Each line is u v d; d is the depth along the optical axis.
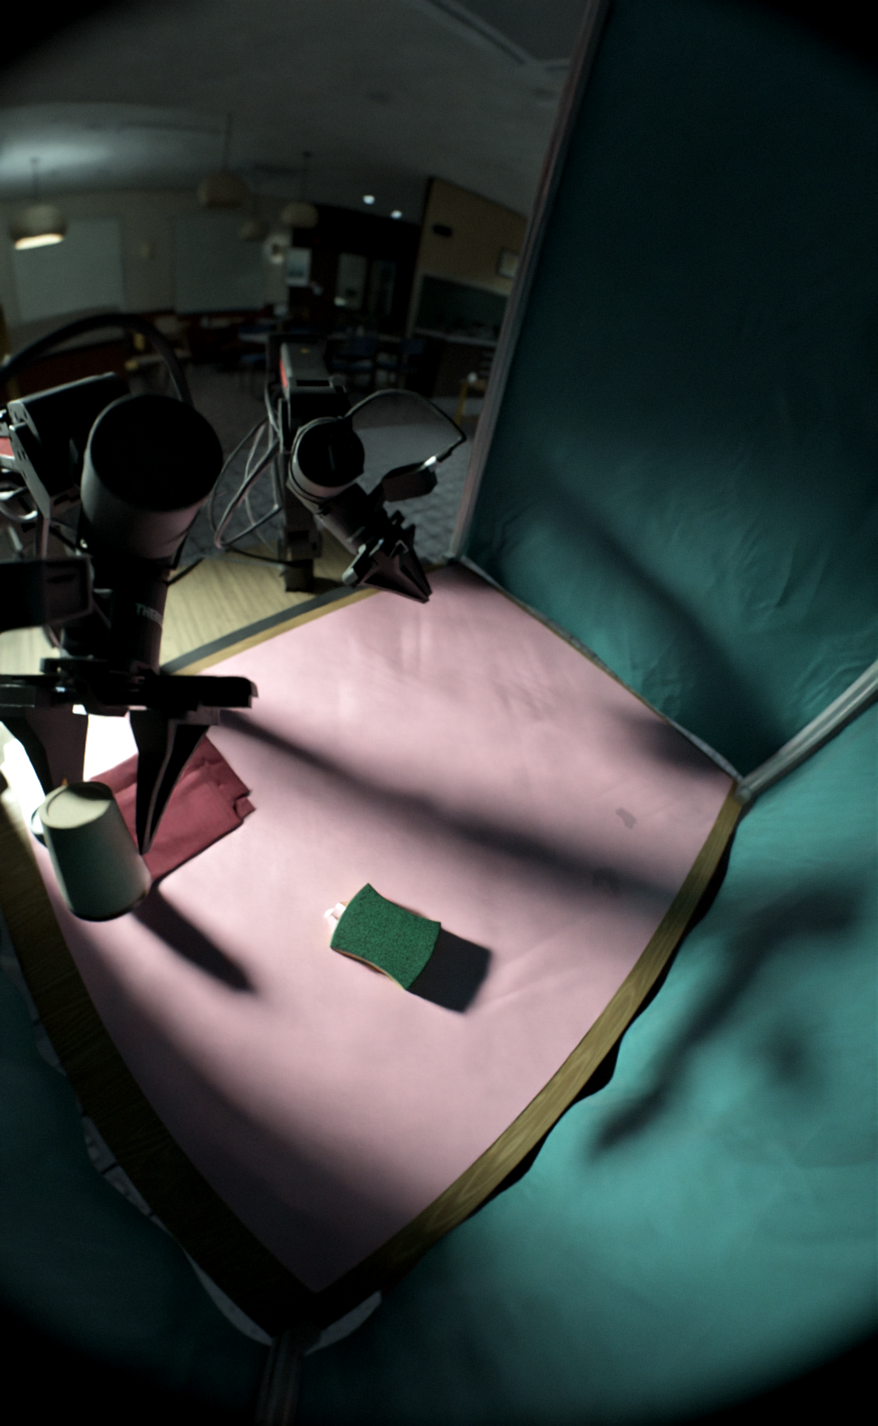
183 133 1.600
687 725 0.616
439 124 1.306
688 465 0.454
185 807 0.396
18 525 0.290
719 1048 0.215
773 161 0.181
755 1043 0.190
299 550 0.681
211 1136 0.213
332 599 0.665
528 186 2.112
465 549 0.802
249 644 0.566
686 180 0.246
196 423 0.157
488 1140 0.253
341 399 0.369
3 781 0.350
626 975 0.370
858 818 0.283
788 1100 0.138
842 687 0.418
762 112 0.147
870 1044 0.118
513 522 0.683
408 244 6.127
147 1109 0.211
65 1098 0.183
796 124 0.137
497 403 0.573
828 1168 0.079
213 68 0.623
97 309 1.537
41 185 1.740
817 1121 0.110
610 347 0.428
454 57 0.680
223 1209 0.173
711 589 0.497
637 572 0.579
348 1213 0.193
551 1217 0.168
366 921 0.346
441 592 0.723
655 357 0.405
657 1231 0.110
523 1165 0.296
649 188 0.275
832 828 0.315
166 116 1.275
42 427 0.140
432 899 0.397
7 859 0.302
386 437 3.659
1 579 0.099
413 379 5.083
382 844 0.425
